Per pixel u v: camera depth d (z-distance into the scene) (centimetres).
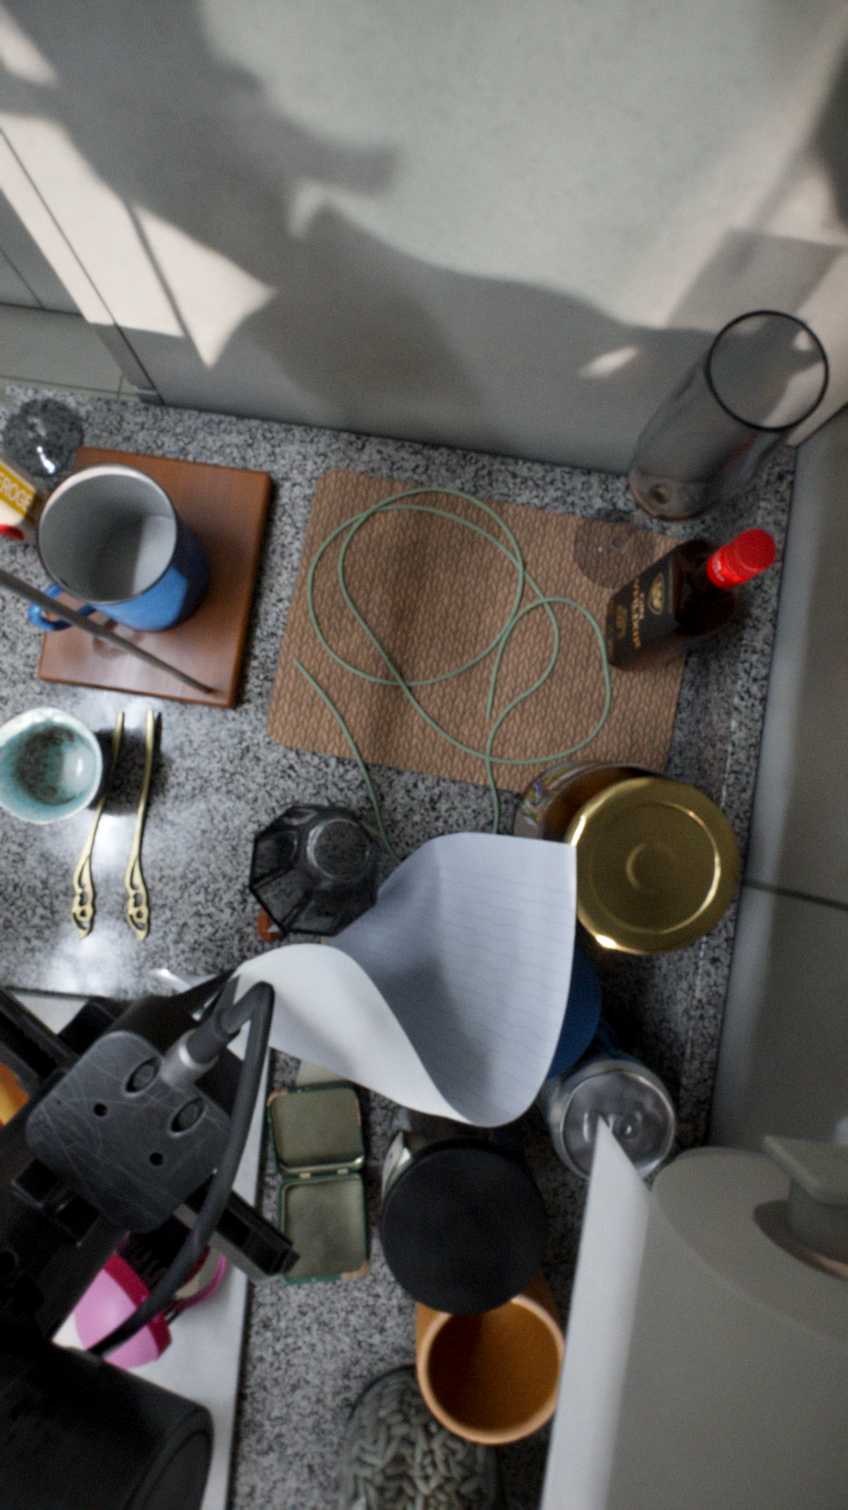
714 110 24.4
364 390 45.6
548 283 33.9
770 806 41.7
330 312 38.4
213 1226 17.8
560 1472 26.9
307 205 31.3
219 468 49.1
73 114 28.3
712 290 32.7
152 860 49.6
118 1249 46.7
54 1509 14.3
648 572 41.7
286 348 42.2
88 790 44.4
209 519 49.0
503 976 36.2
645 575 42.2
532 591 50.2
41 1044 25.5
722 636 46.7
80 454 49.0
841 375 37.0
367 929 47.4
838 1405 16.6
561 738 49.9
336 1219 47.5
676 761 50.4
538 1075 33.0
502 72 24.3
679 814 33.4
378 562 50.1
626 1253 24.1
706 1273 19.1
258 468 50.6
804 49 22.0
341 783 50.0
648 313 34.8
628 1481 20.7
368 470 50.7
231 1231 26.4
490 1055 35.5
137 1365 41.5
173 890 49.6
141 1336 40.8
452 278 34.5
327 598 50.0
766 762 42.9
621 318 35.5
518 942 35.8
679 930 33.6
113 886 49.5
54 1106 18.6
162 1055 18.4
